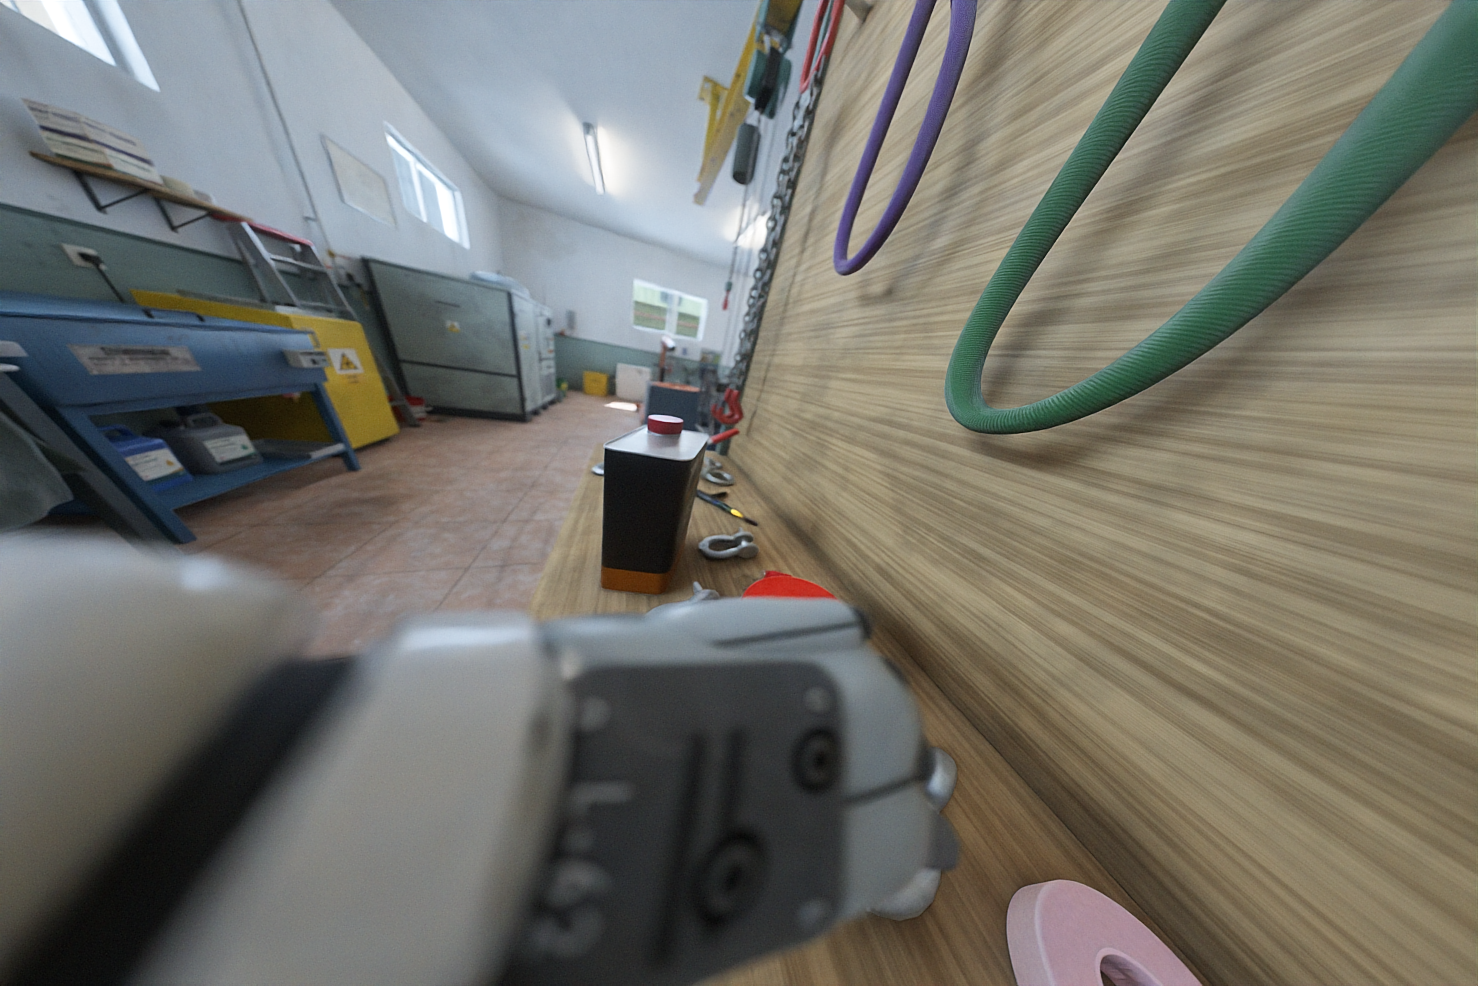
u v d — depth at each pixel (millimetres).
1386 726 106
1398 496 106
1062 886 139
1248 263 104
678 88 2149
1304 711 119
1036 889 140
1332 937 112
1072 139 194
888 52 350
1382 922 105
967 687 231
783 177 542
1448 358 101
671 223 4274
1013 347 217
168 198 1311
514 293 2691
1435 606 101
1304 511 121
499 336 2774
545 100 2476
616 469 219
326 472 1654
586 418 3960
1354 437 113
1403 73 85
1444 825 98
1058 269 196
